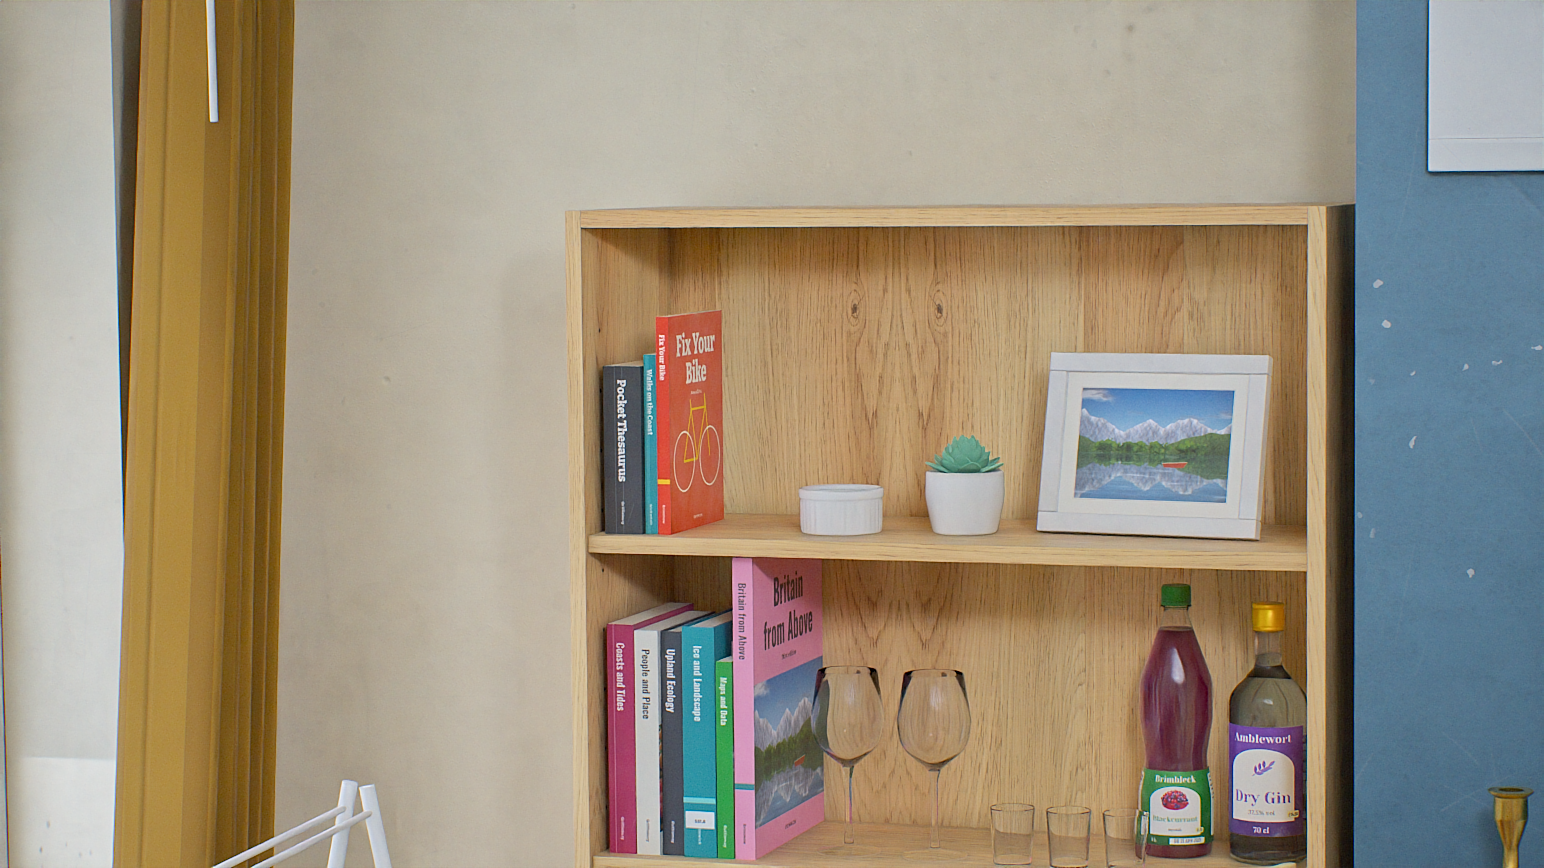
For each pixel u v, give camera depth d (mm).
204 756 4008
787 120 3967
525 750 4126
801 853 3782
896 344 3907
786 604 3834
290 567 4204
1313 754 3520
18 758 4133
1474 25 3328
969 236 3872
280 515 4124
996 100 3890
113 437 4062
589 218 3719
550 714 4113
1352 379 3641
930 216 3602
